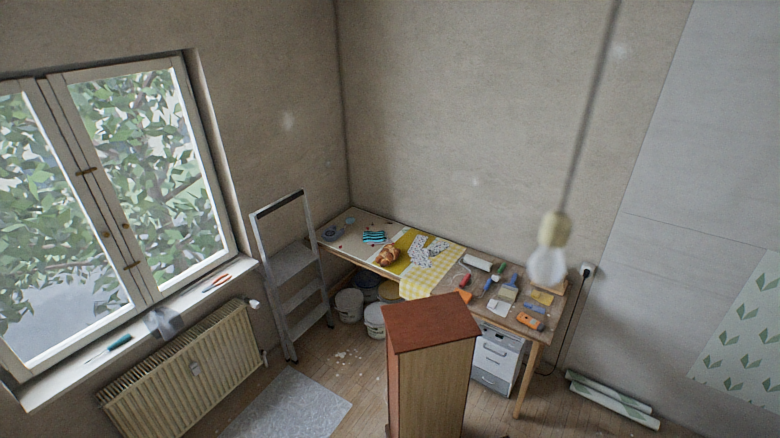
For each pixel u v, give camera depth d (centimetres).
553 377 272.3
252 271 250.8
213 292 220.7
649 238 202.0
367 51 245.8
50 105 146.7
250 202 232.9
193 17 174.6
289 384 266.7
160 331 197.0
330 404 254.3
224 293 236.5
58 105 148.7
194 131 197.6
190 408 224.1
